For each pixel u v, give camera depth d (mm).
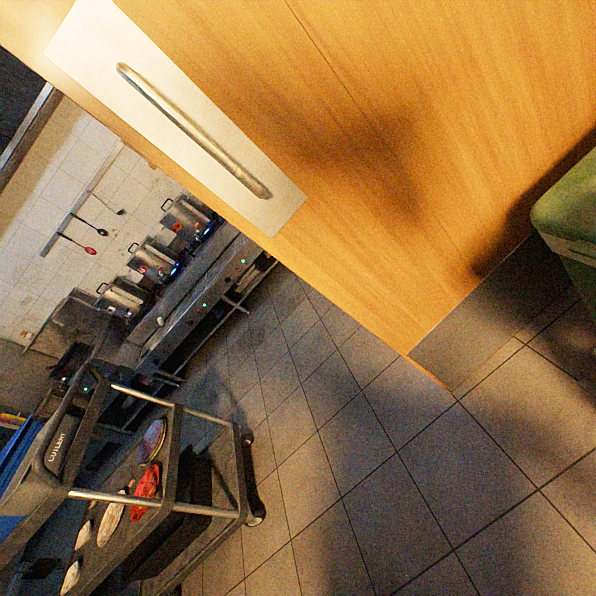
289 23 432
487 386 988
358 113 519
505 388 949
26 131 2047
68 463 909
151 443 1322
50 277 2695
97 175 2417
